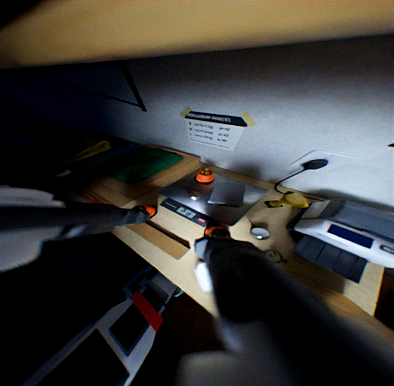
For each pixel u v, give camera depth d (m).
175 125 0.416
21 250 0.098
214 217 0.333
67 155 0.631
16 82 0.732
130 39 0.052
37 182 1.697
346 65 0.151
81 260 0.982
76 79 0.443
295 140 0.267
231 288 0.091
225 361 0.054
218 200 0.314
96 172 0.465
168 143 0.558
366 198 0.319
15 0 0.277
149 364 0.629
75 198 0.457
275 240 0.314
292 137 0.265
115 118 0.580
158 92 0.323
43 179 1.734
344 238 0.228
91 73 0.377
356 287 0.245
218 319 0.084
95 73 0.369
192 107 0.316
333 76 0.164
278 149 0.309
